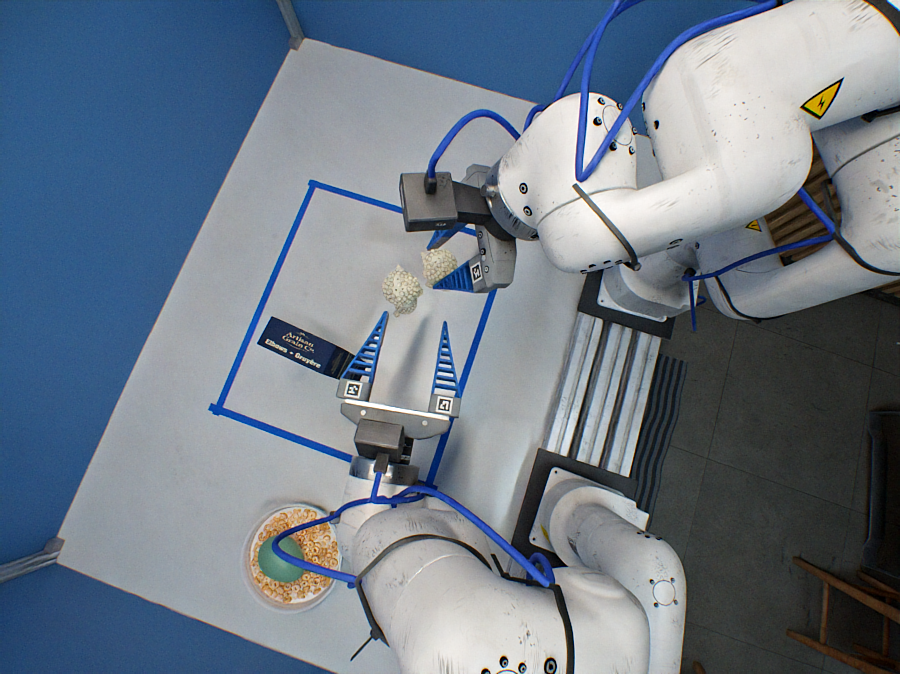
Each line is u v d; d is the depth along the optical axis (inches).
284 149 32.46
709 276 18.39
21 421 22.13
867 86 8.46
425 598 8.83
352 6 30.11
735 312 17.65
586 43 11.72
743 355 63.44
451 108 33.36
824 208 50.38
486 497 27.55
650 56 26.54
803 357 63.49
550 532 22.72
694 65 9.24
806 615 56.26
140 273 26.95
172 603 26.01
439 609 8.33
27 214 19.32
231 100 29.84
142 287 27.47
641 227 9.79
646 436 60.63
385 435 13.97
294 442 28.09
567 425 27.01
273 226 31.16
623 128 10.27
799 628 55.92
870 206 10.94
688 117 9.41
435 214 12.31
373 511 15.52
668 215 9.52
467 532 13.47
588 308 28.31
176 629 24.38
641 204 9.67
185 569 26.42
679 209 9.41
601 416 27.20
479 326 29.83
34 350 21.68
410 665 8.05
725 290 17.84
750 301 16.50
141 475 27.53
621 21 24.99
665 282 24.23
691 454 60.43
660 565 15.05
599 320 28.40
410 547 10.97
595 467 26.26
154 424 28.20
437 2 27.71
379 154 32.46
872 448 59.83
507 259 14.77
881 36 7.91
